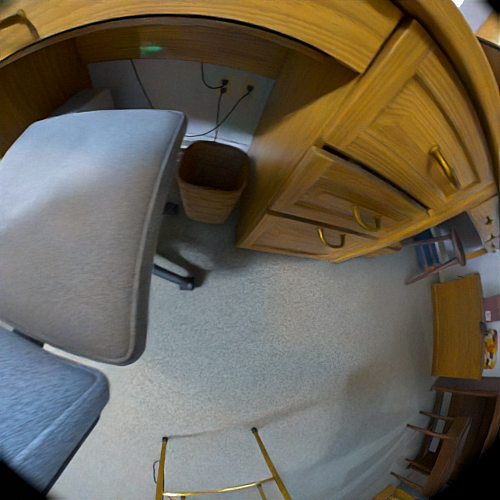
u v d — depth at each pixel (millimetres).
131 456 192
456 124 83
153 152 216
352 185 238
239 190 472
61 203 148
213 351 491
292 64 316
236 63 437
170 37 333
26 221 120
